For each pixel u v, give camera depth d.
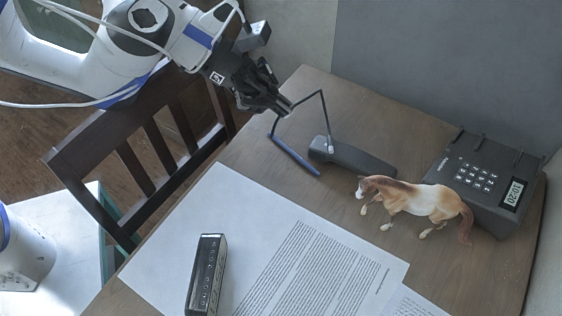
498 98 0.702
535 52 0.575
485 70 0.677
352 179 0.684
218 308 0.549
